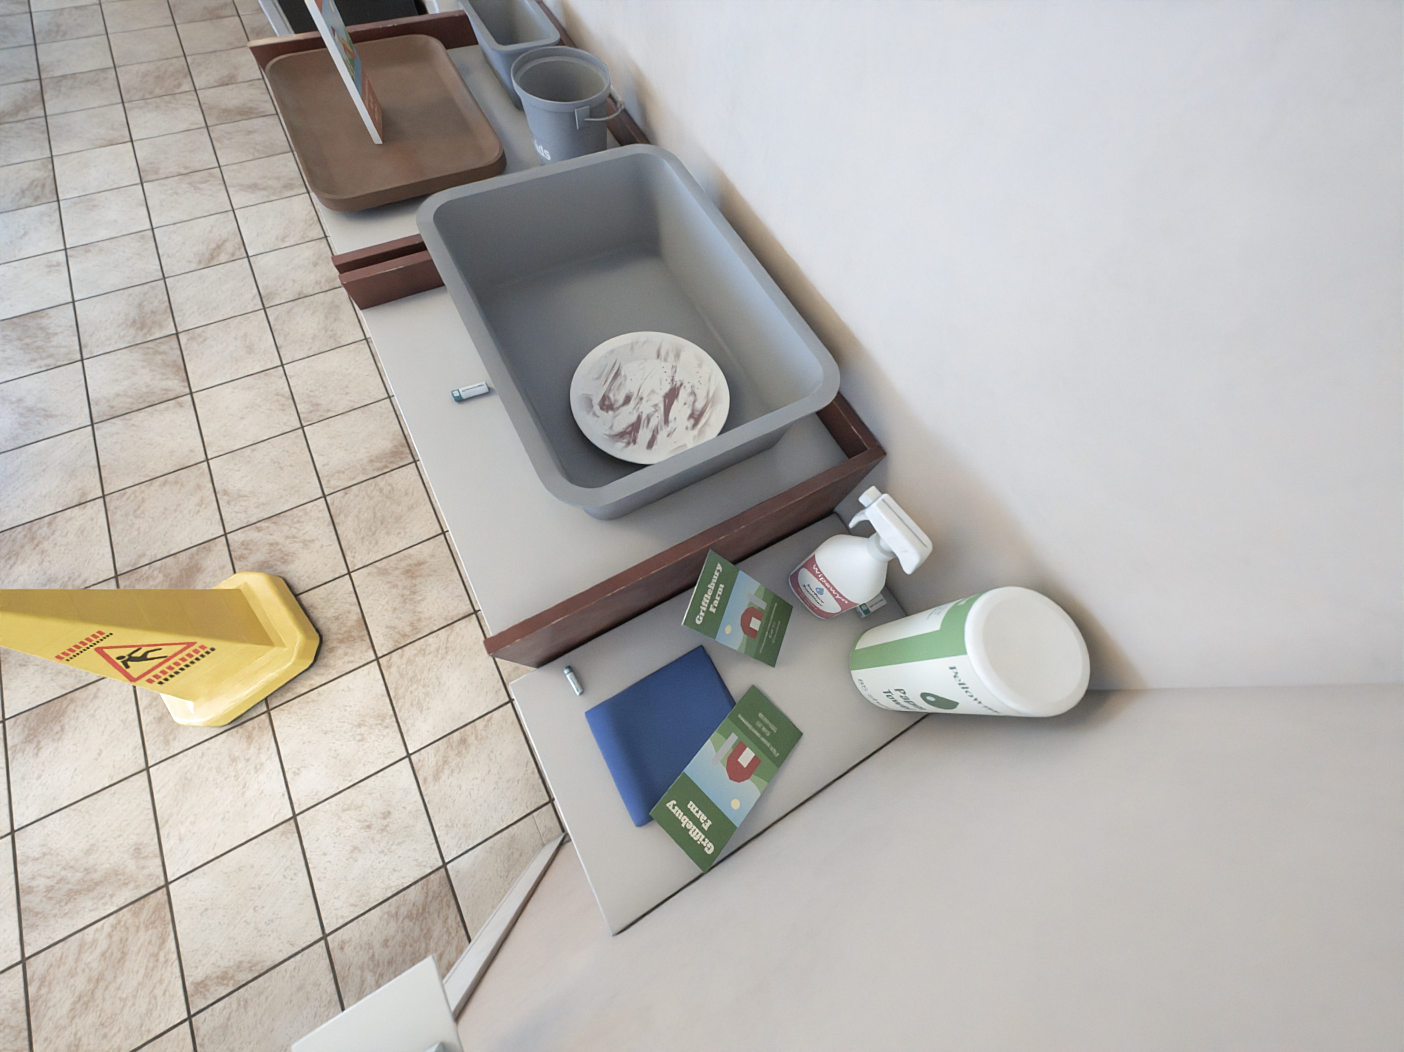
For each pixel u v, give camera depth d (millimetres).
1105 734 399
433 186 729
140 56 2389
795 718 649
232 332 1842
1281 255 254
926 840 396
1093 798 335
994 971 252
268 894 1226
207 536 1548
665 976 416
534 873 1047
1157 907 237
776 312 567
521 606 533
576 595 499
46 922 1164
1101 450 377
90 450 1616
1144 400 337
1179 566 363
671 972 417
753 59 518
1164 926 226
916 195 421
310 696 1405
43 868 1201
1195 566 353
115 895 1196
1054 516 437
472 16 779
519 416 475
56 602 951
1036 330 381
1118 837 291
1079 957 235
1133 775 334
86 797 1265
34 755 1287
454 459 592
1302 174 237
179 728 1343
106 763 1296
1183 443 328
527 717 618
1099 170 305
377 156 751
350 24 1809
